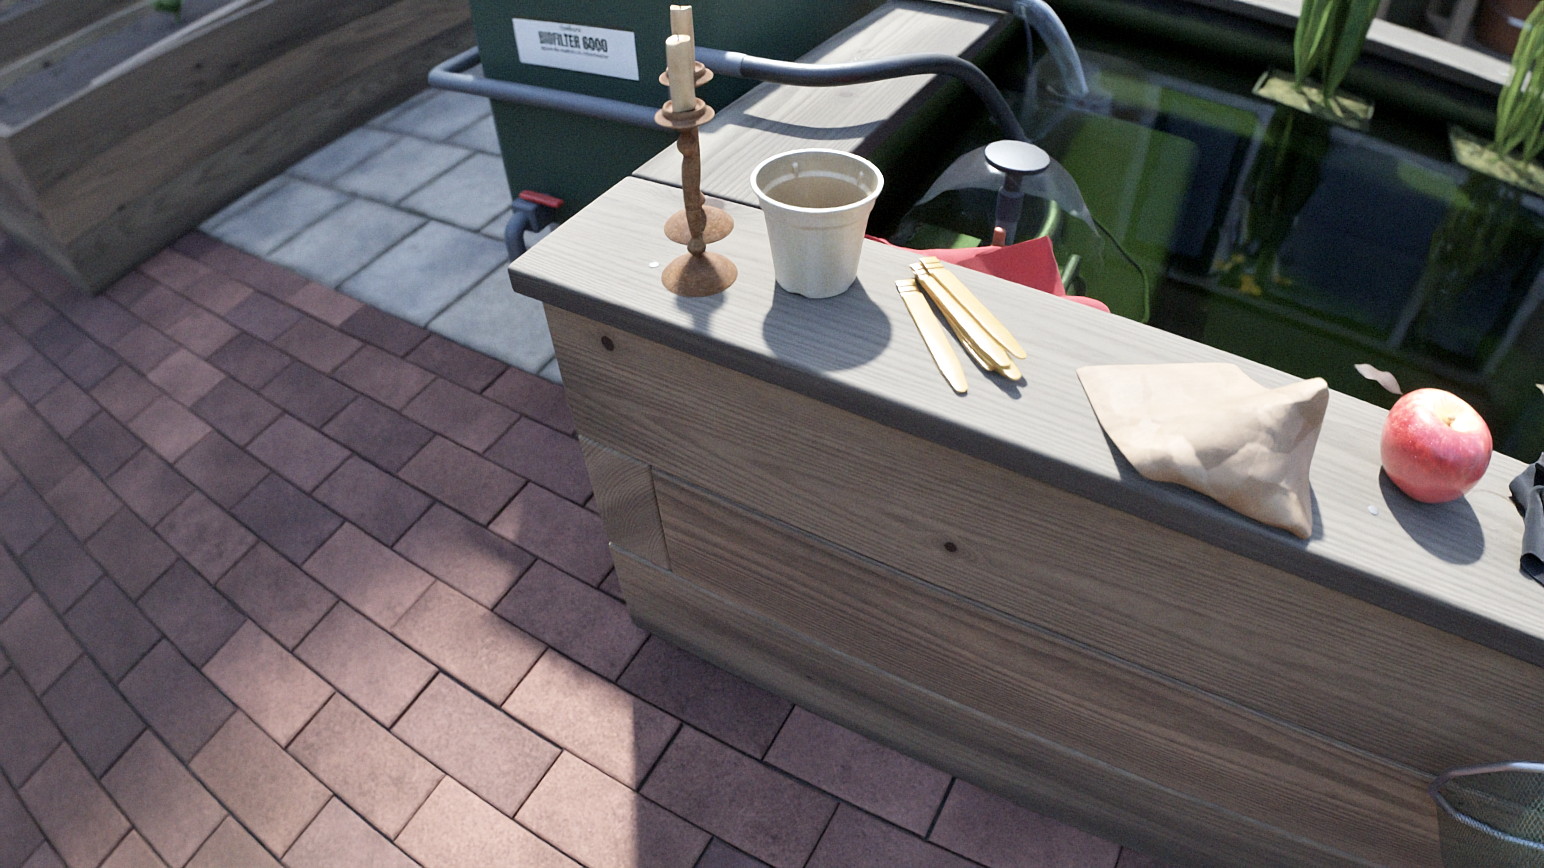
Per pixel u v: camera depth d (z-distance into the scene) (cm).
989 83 93.7
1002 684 72.5
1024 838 84.9
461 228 176.4
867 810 88.3
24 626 99.3
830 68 79.7
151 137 162.2
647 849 84.5
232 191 188.2
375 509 118.3
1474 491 47.6
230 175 186.0
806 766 91.8
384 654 100.8
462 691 97.7
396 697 96.5
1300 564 45.7
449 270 163.2
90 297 162.4
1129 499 49.4
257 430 130.2
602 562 112.3
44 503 117.3
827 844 85.1
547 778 90.1
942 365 55.8
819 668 87.4
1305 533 44.9
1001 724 77.4
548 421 131.8
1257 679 56.0
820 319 59.9
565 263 65.4
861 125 83.1
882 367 56.2
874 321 59.8
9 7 265.0
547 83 102.1
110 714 90.9
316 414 133.0
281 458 125.7
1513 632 40.1
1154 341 58.4
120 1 267.4
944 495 59.9
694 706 97.2
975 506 59.0
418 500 119.6
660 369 66.6
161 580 107.2
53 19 244.7
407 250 169.3
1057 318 60.2
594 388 73.2
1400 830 58.8
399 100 227.4
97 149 150.7
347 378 139.5
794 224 56.1
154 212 169.8
